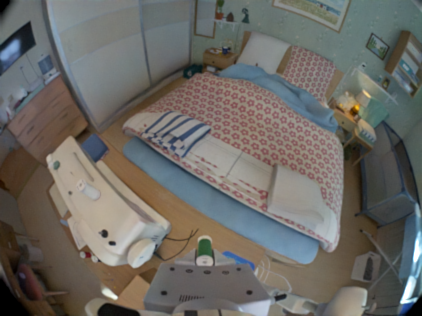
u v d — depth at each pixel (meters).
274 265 0.936
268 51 1.505
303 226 0.575
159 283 0.099
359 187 1.429
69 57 0.761
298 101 1.253
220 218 0.695
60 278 0.476
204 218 0.497
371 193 1.168
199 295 0.089
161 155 0.862
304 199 0.570
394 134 1.194
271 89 1.302
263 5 1.288
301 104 1.229
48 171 1.098
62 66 0.781
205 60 1.941
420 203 0.477
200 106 1.103
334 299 0.141
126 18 1.032
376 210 0.946
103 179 0.259
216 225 0.486
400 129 1.095
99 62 1.091
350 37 0.980
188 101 1.123
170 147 0.698
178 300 0.079
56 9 0.345
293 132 1.009
